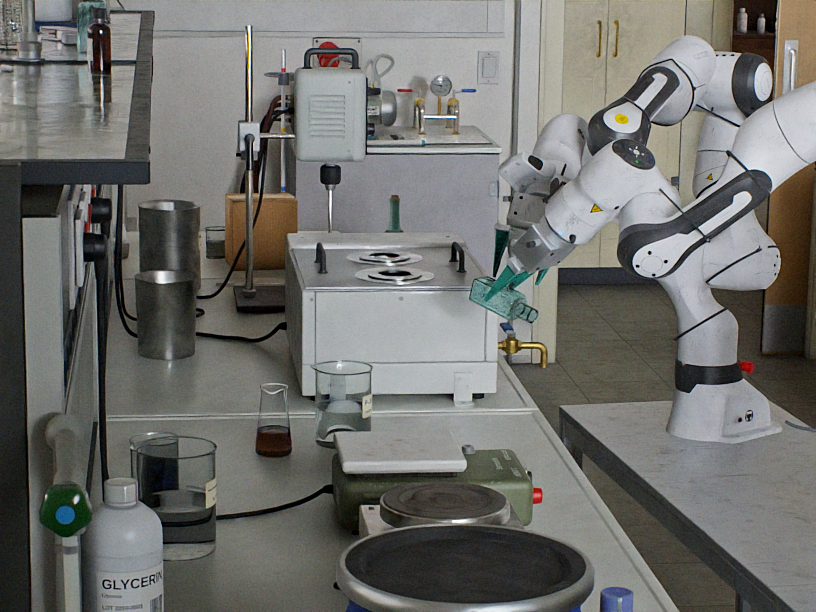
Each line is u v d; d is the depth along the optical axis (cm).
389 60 748.8
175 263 446.8
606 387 743.4
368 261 379.3
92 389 338.4
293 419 349.4
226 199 480.9
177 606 260.9
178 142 746.2
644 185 318.3
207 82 742.9
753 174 307.9
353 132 430.9
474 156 690.8
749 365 392.3
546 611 191.1
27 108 273.3
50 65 330.7
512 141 757.4
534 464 325.2
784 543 330.1
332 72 428.2
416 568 201.3
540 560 204.2
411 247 394.3
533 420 351.1
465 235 696.1
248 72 429.3
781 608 305.2
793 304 791.8
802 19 768.9
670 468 370.5
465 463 288.6
